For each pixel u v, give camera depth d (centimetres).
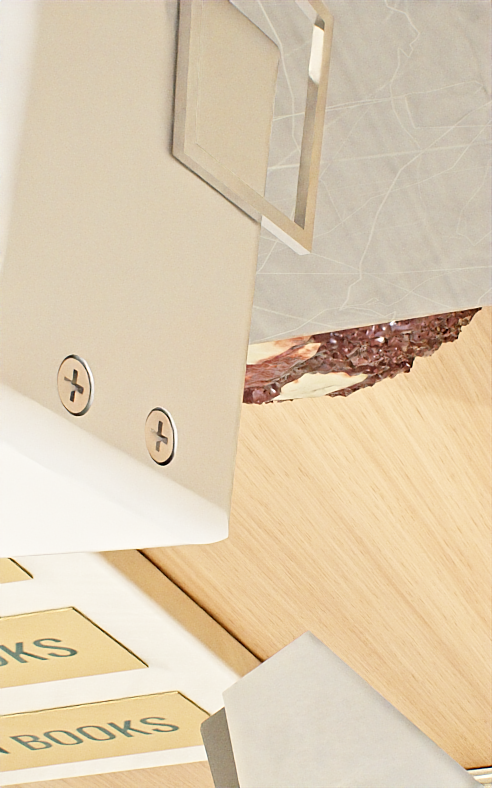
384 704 9.3
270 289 26.7
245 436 45.7
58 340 16.5
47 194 16.6
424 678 60.8
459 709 63.6
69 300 16.7
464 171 24.3
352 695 9.5
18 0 16.6
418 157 24.0
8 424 16.1
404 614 56.0
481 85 22.8
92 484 17.1
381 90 22.8
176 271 18.0
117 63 17.6
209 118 18.7
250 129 19.3
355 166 24.2
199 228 18.4
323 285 26.7
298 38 21.9
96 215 17.1
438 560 52.5
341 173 24.3
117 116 17.5
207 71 18.8
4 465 16.8
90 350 16.9
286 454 46.6
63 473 16.8
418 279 26.6
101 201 17.2
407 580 53.7
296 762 9.4
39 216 16.5
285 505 49.2
